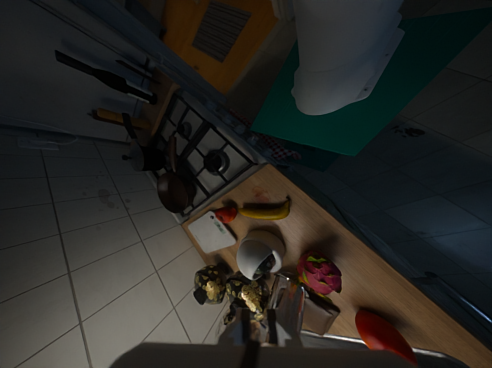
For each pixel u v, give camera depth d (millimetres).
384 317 215
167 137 587
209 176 467
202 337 339
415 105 689
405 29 218
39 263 282
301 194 261
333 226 238
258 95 1161
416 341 198
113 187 506
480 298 662
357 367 67
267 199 304
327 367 68
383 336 186
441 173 674
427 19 205
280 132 356
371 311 224
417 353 196
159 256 421
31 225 316
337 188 933
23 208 329
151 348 81
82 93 464
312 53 159
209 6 1309
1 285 241
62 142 525
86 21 344
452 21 193
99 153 588
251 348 77
